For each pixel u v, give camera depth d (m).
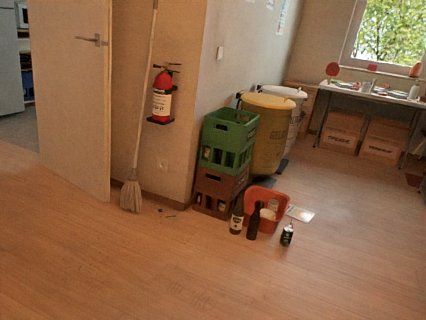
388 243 2.238
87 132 2.128
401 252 2.159
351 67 4.096
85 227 1.974
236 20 2.186
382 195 2.939
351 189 2.971
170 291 1.601
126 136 2.276
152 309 1.491
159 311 1.486
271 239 2.105
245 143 2.049
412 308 1.706
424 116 3.867
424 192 2.933
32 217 1.997
